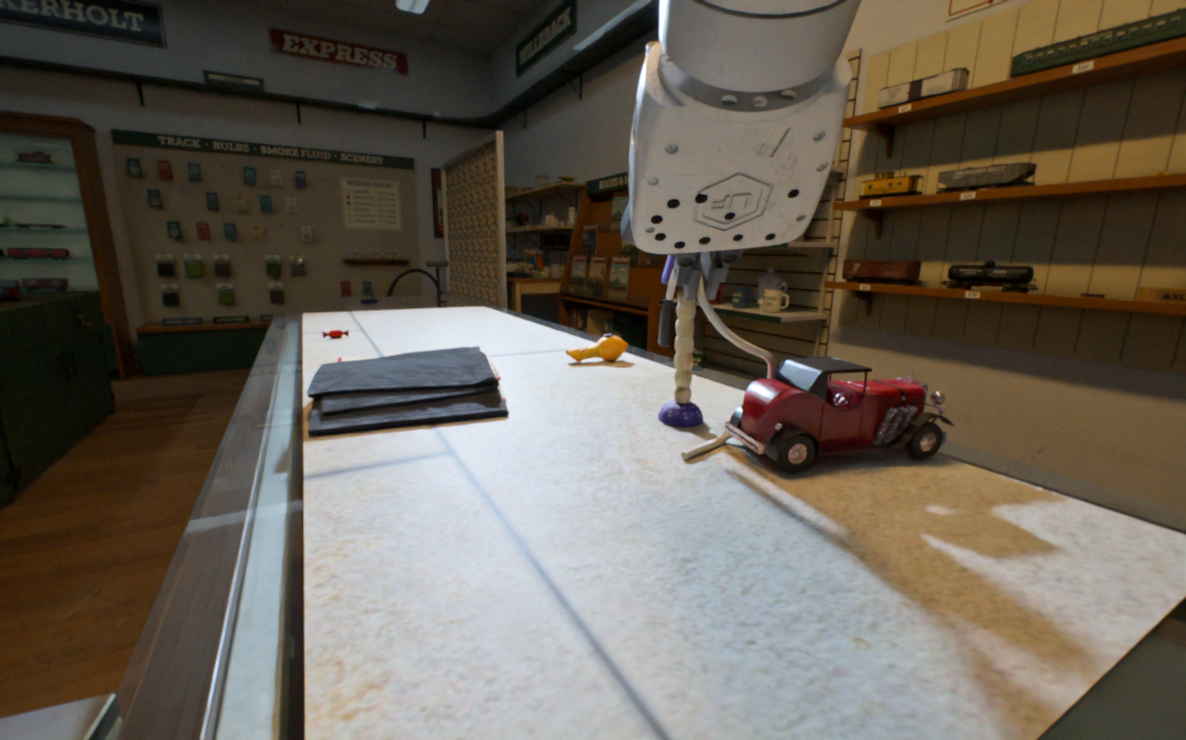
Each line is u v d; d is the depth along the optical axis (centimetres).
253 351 474.0
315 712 17.2
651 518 30.2
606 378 63.5
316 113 489.0
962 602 23.2
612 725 16.9
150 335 435.5
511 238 551.5
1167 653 32.5
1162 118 131.8
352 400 46.1
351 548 26.7
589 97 382.6
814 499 32.8
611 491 33.5
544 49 439.8
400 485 33.9
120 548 190.2
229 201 467.4
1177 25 120.5
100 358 325.1
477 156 333.3
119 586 169.0
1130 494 144.4
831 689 18.5
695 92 21.2
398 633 20.8
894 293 196.0
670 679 18.8
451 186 396.6
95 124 417.9
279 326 110.7
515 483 34.4
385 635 20.7
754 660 19.7
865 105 199.2
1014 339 163.9
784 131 22.6
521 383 60.5
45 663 137.5
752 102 21.4
